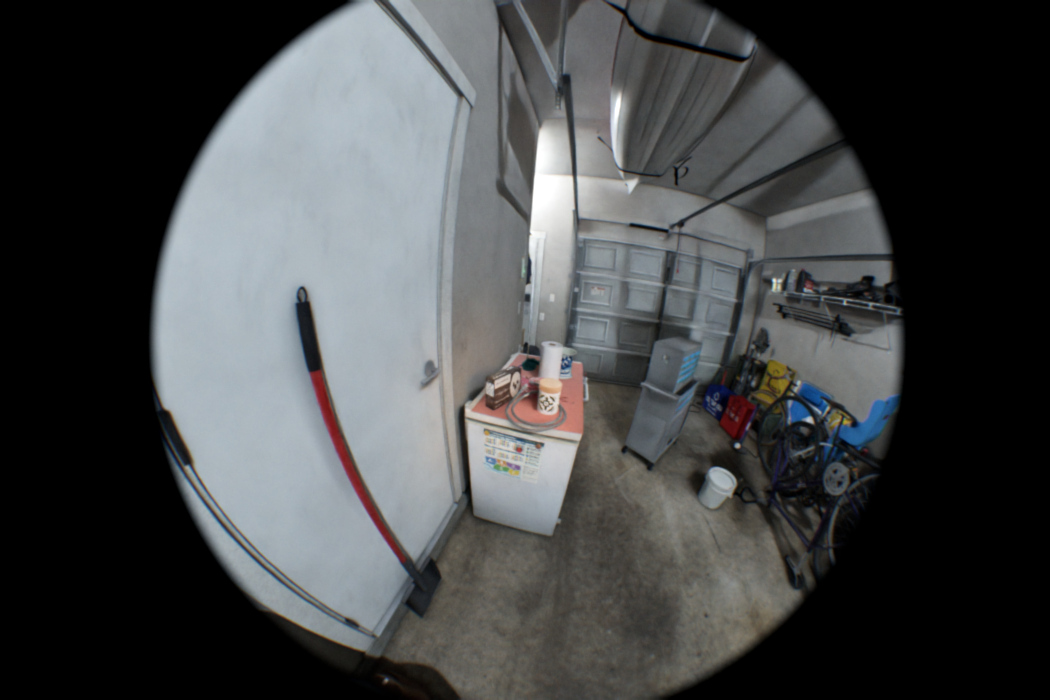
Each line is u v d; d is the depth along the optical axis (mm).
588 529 1166
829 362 1226
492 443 989
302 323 315
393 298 597
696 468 1620
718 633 380
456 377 1067
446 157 668
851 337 957
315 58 140
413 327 710
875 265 618
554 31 663
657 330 3062
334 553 352
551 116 1575
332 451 412
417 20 251
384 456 602
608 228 2930
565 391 1225
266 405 259
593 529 1164
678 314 2971
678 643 411
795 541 645
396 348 640
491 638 532
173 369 94
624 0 372
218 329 168
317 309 365
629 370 3350
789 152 888
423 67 389
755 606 416
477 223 1027
